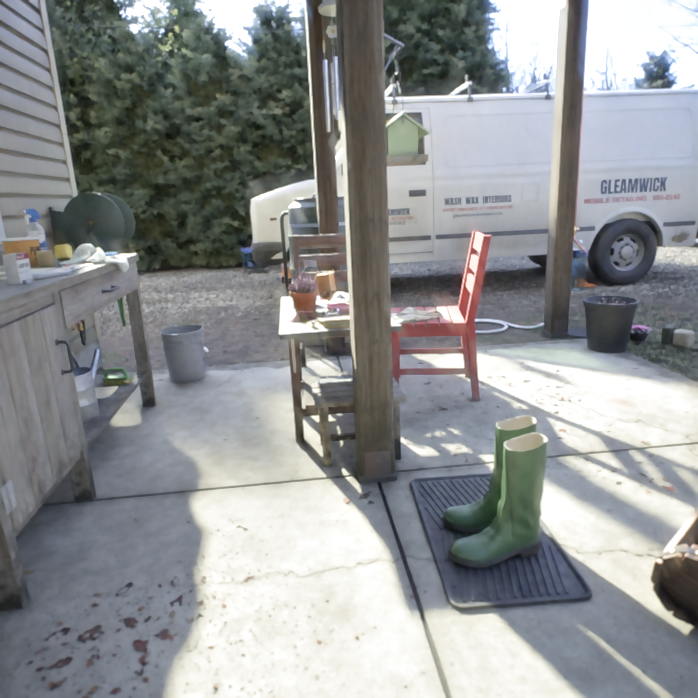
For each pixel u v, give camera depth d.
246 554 1.770
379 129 1.846
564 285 4.104
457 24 9.242
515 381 3.265
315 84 3.567
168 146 9.409
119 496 2.169
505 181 5.815
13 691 1.302
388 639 1.402
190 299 6.816
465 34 9.409
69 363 2.014
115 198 3.575
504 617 1.456
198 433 2.735
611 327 3.663
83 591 1.634
